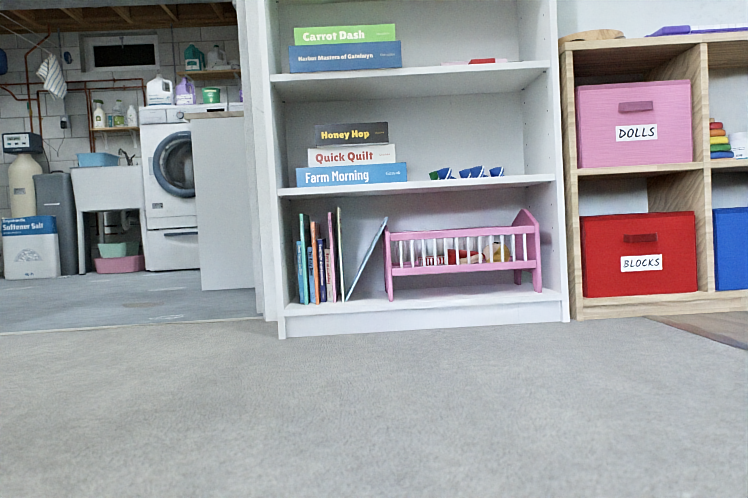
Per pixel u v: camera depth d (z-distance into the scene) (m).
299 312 1.579
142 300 2.733
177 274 4.349
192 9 5.292
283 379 1.161
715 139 1.707
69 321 2.172
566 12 1.902
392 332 1.588
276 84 1.603
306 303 1.644
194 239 4.682
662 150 1.603
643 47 1.587
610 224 1.607
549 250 1.676
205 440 0.848
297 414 0.940
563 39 1.682
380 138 1.629
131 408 1.028
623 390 0.973
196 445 0.831
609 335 1.401
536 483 0.655
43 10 5.247
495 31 1.865
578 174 1.586
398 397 1.000
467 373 1.129
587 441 0.766
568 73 1.574
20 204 5.051
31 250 4.810
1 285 4.257
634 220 1.608
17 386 1.238
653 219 1.610
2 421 1.002
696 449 0.726
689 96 1.601
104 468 0.770
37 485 0.731
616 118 1.597
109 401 1.081
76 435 0.906
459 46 1.864
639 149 1.602
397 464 0.726
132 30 5.414
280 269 1.574
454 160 1.877
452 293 1.723
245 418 0.936
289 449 0.795
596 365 1.137
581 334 1.429
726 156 1.697
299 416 0.930
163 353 1.486
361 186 1.583
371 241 1.879
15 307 2.752
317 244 1.676
